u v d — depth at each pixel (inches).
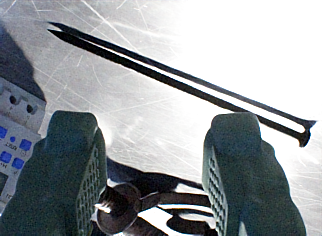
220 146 8.57
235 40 9.52
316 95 10.25
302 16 8.50
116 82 12.07
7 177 12.91
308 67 9.58
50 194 7.98
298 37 8.96
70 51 11.49
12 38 11.73
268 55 9.62
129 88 12.13
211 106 11.76
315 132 11.43
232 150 8.56
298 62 9.54
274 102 10.89
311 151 12.19
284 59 9.58
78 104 13.61
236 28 9.23
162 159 15.07
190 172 15.30
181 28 9.68
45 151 8.67
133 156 15.50
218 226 8.38
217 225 8.52
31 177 8.27
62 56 11.77
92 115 8.86
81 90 12.90
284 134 11.29
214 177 8.52
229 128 8.58
